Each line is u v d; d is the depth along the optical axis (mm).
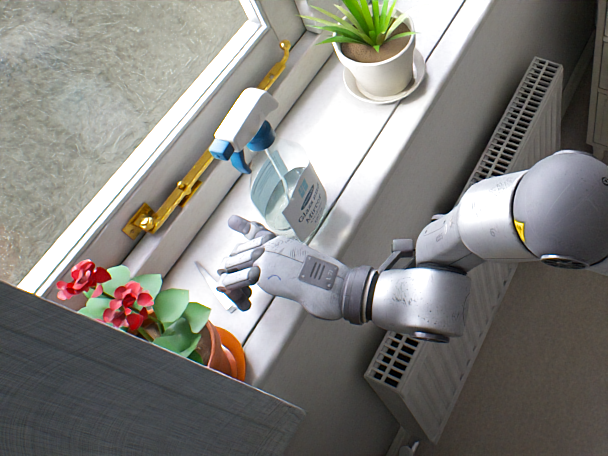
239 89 969
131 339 453
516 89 1642
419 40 1119
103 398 489
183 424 588
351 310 790
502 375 1743
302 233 898
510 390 1721
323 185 970
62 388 452
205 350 759
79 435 477
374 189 965
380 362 1191
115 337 441
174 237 893
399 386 1166
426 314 778
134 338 454
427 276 797
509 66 1531
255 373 825
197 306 738
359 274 805
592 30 2271
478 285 1465
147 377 506
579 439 1651
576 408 1691
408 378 1179
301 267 800
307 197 879
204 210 933
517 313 1833
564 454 1634
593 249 570
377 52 996
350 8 985
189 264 909
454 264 801
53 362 430
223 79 934
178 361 514
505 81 1538
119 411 511
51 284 773
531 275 1892
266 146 786
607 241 573
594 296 1851
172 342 699
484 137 1521
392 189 1133
